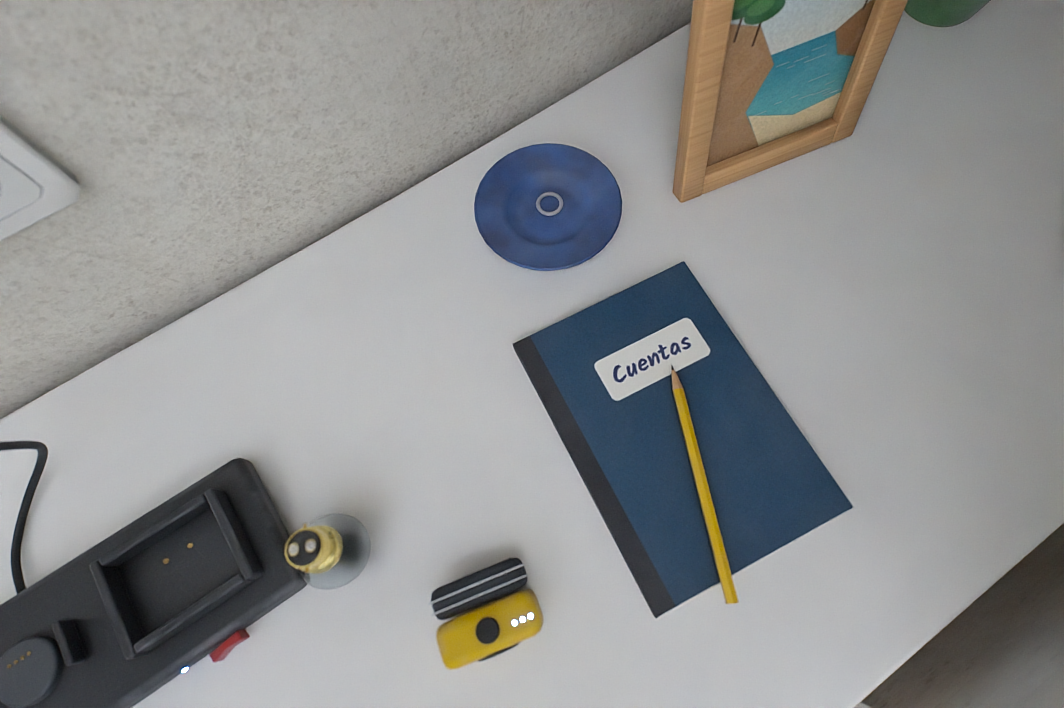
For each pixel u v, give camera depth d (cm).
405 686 36.8
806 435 41.4
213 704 36.9
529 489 40.7
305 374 44.2
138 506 41.2
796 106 45.5
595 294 45.7
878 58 43.5
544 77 51.1
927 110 50.6
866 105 51.0
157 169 37.0
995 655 42.4
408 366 44.2
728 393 41.4
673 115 51.4
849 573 38.2
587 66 53.4
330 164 44.6
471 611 35.0
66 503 41.5
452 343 44.7
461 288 46.3
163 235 41.1
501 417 42.5
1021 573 50.1
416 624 38.0
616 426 40.8
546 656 37.1
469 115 49.3
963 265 45.5
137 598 36.9
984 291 44.7
